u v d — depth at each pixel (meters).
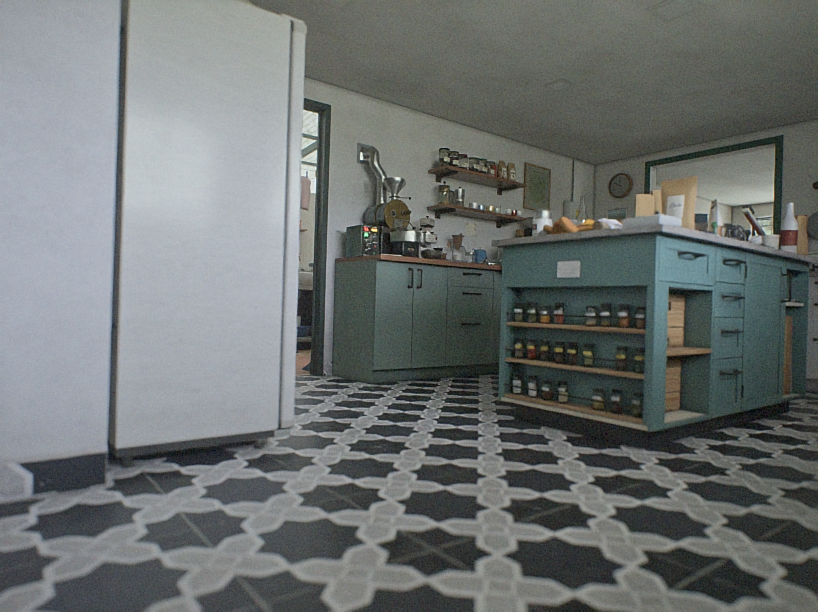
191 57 1.867
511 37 3.400
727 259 2.520
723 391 2.565
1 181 1.459
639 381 2.303
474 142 5.155
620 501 1.625
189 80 1.864
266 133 2.033
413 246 4.066
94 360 1.598
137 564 1.153
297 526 1.373
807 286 3.203
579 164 6.141
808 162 4.674
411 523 1.414
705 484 1.812
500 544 1.305
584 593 1.090
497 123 4.993
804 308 3.212
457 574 1.152
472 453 2.108
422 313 4.078
